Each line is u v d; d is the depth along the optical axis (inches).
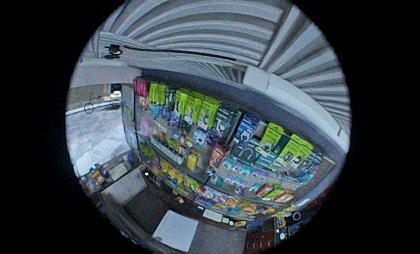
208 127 16.03
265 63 3.16
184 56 6.66
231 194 22.14
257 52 2.74
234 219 30.22
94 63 4.33
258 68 3.95
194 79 23.27
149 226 22.62
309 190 10.80
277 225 16.81
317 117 2.85
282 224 15.49
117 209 15.31
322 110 2.53
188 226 21.69
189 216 40.86
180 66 12.89
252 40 2.09
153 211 35.84
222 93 21.55
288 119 16.53
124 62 9.92
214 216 31.46
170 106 18.37
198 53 3.66
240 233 30.22
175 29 2.30
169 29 2.28
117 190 23.98
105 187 15.92
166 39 3.32
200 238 25.56
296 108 3.68
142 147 31.04
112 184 20.69
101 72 13.65
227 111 13.43
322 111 2.54
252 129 12.64
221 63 6.06
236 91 20.16
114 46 2.61
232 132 17.12
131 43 3.41
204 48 4.22
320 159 7.45
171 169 26.69
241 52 3.22
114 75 19.75
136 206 32.04
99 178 15.32
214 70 9.72
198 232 30.51
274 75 3.68
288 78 3.30
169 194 37.92
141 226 19.33
